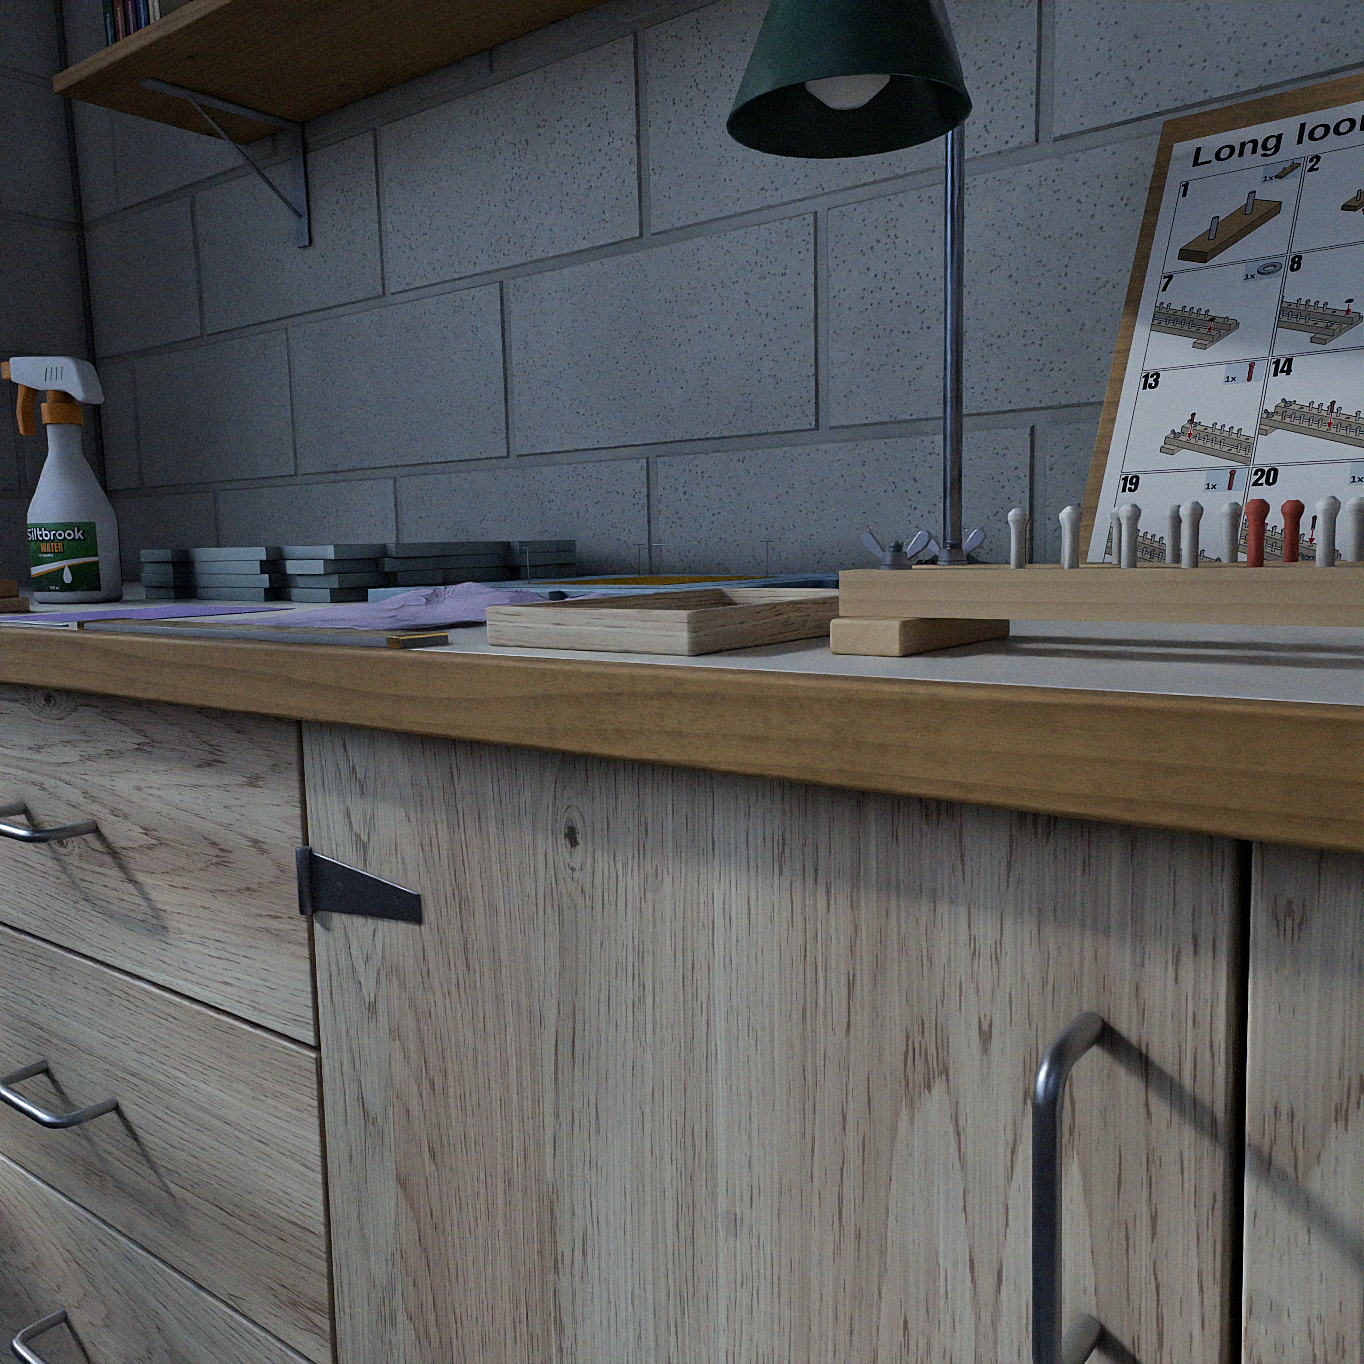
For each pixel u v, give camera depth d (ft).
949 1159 1.353
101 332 6.138
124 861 2.497
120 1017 2.581
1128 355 2.297
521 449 4.369
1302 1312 1.137
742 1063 1.525
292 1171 2.219
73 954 2.707
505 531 4.472
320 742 2.022
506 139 4.249
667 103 3.802
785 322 3.619
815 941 1.435
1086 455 3.103
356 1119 2.074
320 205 4.933
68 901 2.678
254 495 5.457
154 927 2.448
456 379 4.544
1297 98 2.300
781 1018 1.479
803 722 1.294
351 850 2.001
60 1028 2.771
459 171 4.412
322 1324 2.208
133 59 4.286
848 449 3.531
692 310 3.829
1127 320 2.328
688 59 3.735
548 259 4.198
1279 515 2.010
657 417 3.962
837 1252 1.464
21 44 5.887
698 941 1.549
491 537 4.523
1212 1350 1.193
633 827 1.598
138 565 6.171
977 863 1.292
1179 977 1.172
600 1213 1.718
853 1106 1.426
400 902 1.925
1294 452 2.037
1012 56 3.115
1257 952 1.125
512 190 4.258
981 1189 1.332
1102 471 2.234
